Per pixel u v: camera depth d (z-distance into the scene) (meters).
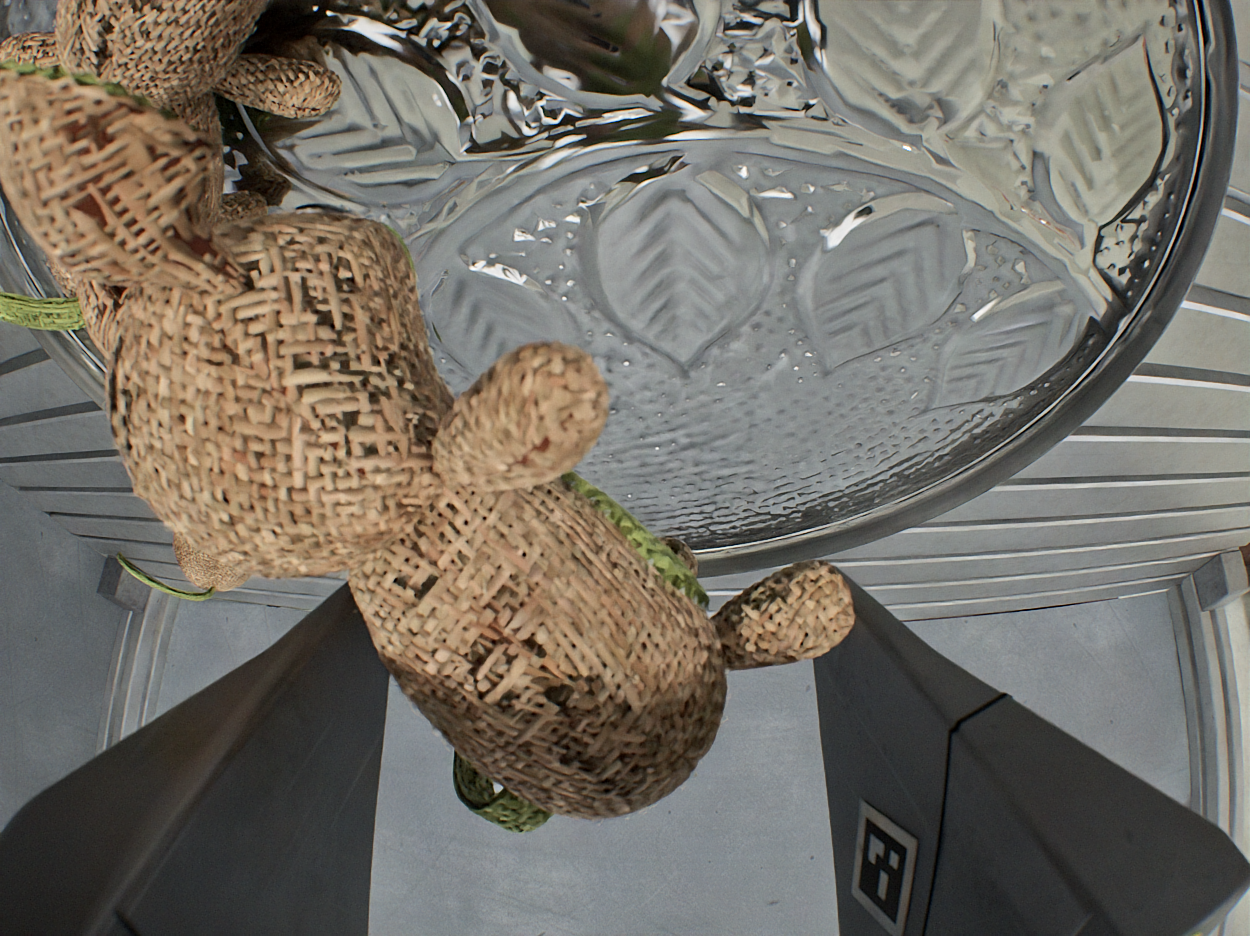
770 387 0.191
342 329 0.057
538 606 0.066
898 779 0.063
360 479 0.058
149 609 0.431
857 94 0.103
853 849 0.071
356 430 0.057
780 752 0.374
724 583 0.343
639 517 0.273
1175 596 0.362
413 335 0.069
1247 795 0.440
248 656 0.442
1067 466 0.221
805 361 0.179
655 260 0.149
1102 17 0.071
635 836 0.355
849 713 0.078
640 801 0.072
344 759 0.071
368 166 0.123
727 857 0.341
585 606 0.067
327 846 0.062
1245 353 0.143
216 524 0.053
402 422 0.062
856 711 0.076
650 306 0.163
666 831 0.355
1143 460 0.212
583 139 0.119
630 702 0.067
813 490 0.246
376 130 0.115
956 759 0.052
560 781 0.068
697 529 0.281
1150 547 0.297
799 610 0.075
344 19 0.091
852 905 0.068
